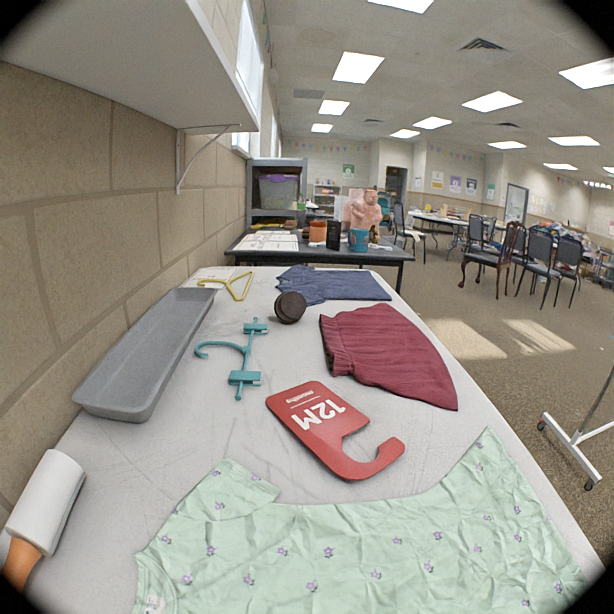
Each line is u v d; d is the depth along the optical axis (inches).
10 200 7.96
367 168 392.35
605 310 114.96
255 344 20.65
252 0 50.03
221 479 10.10
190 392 15.29
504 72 92.92
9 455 7.41
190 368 17.42
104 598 4.62
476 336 85.13
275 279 34.73
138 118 18.09
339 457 11.29
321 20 83.00
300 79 156.79
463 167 312.10
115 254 18.22
